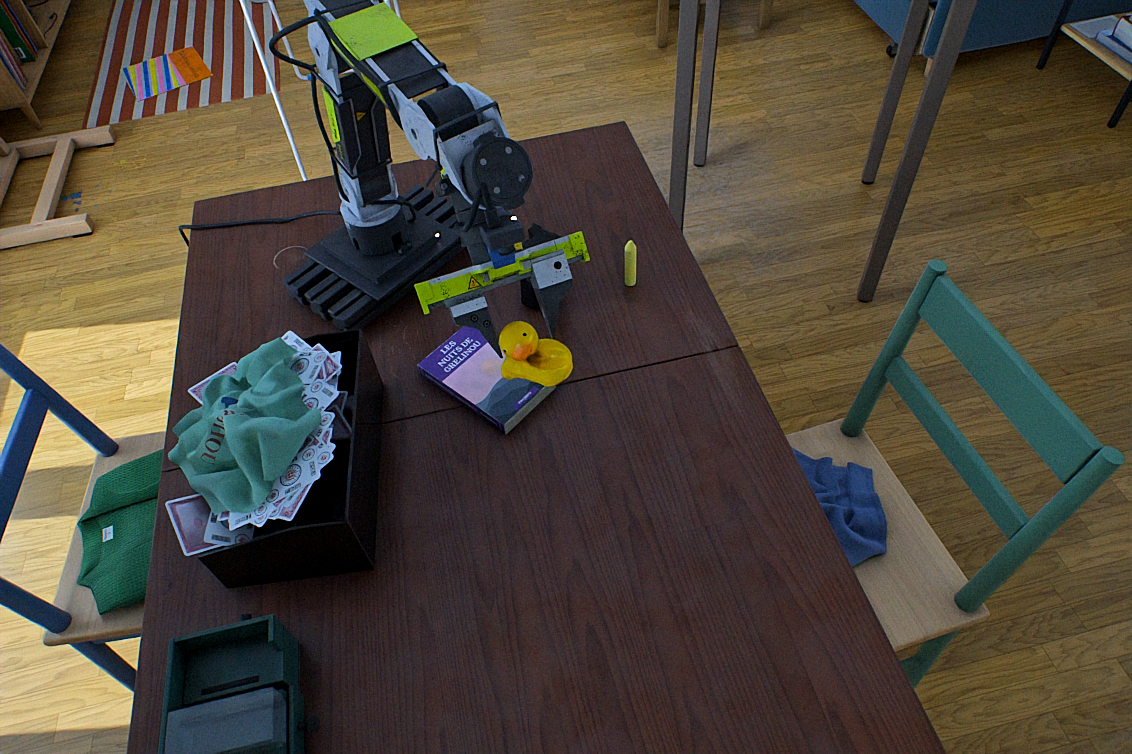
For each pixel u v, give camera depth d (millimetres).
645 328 1187
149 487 1351
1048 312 2132
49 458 2022
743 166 2626
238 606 940
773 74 2977
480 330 815
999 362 1011
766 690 841
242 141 2906
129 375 2190
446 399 1123
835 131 2720
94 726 1583
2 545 1865
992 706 1504
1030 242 2310
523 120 2881
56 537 1870
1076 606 1617
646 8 3372
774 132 2738
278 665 833
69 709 1608
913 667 1367
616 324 1196
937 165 2566
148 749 842
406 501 1019
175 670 815
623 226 1341
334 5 851
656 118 2837
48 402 1314
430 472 1045
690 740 814
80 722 1590
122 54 3385
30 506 1931
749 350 2111
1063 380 1984
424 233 1267
